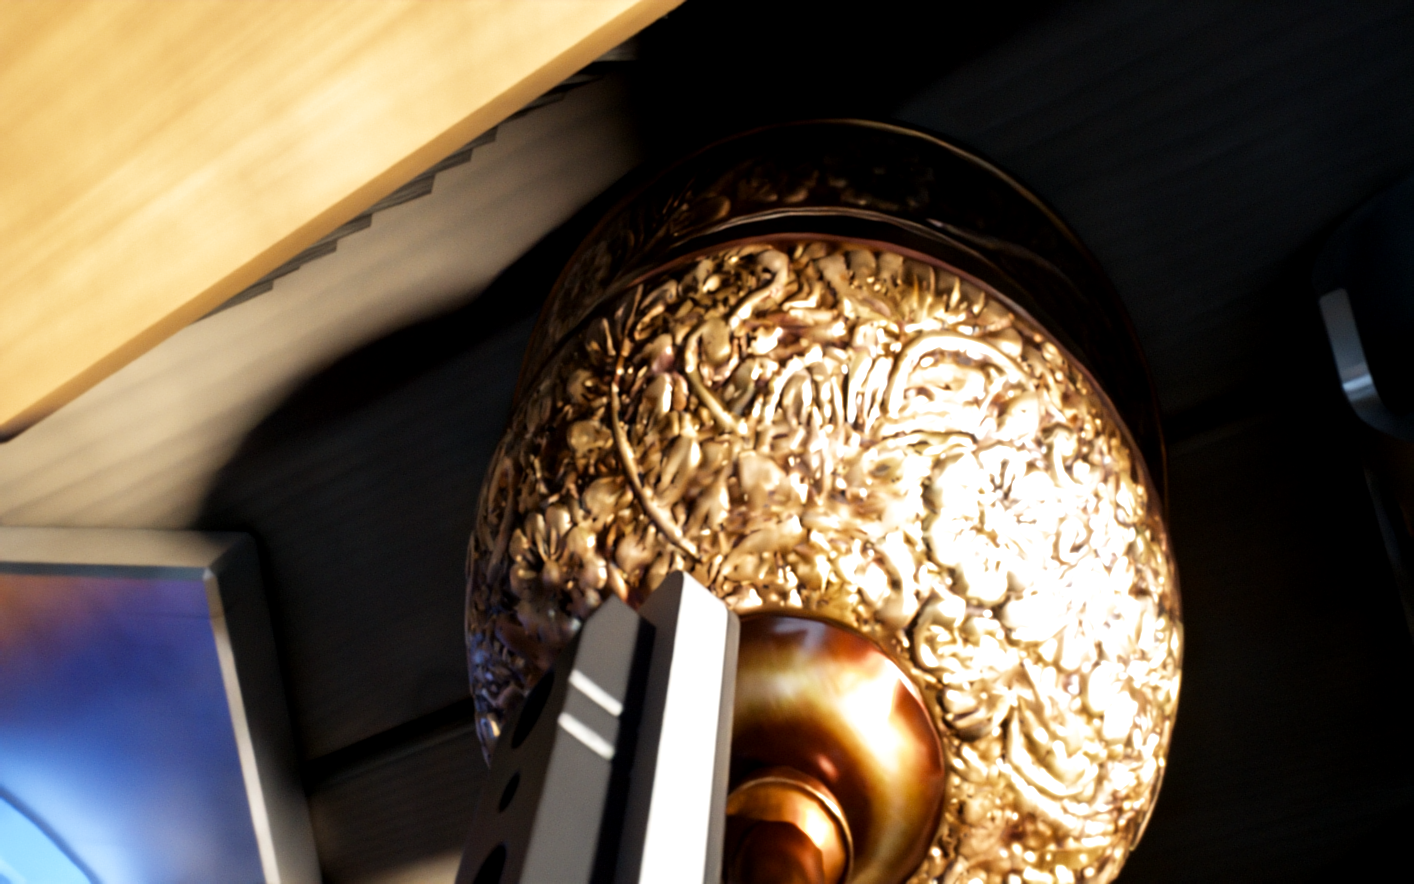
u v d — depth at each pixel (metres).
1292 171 0.140
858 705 0.102
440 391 0.173
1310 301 0.145
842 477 0.101
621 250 0.142
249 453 0.183
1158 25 0.138
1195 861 0.174
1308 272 0.144
